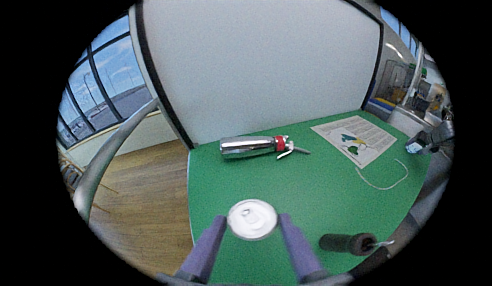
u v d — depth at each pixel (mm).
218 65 289
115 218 574
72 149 791
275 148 375
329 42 309
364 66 430
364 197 225
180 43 209
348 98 565
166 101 289
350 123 535
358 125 515
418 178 200
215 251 68
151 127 1466
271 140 368
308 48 316
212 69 292
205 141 463
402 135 412
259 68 331
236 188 298
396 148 347
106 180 977
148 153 1498
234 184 309
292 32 264
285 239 83
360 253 61
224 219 117
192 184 309
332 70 406
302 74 387
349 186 264
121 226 526
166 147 1605
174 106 326
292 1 176
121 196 833
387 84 1347
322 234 174
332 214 210
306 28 258
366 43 326
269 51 298
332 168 325
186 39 206
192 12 153
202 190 293
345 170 311
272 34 259
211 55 262
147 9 91
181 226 697
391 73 1166
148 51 180
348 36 294
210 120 407
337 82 460
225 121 431
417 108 523
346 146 398
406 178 223
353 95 561
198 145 446
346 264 93
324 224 193
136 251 360
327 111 580
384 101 1161
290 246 67
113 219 552
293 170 336
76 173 387
